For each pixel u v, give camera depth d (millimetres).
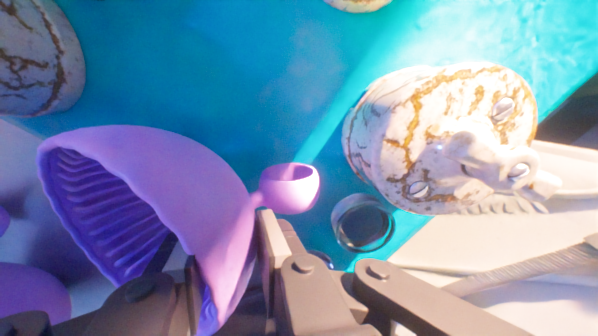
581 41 101
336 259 155
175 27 97
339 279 53
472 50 102
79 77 101
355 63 104
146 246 121
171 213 53
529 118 72
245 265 73
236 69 104
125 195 110
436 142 73
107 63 103
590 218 197
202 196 61
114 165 52
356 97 110
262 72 105
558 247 205
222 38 99
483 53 103
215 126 115
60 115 112
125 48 100
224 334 141
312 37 99
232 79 106
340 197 134
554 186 59
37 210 136
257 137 118
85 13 95
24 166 124
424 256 317
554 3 95
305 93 109
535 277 200
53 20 88
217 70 105
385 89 88
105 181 104
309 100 111
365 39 100
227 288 64
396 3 95
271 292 57
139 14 95
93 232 102
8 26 75
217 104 111
